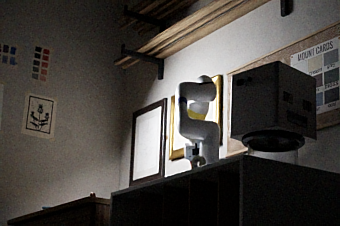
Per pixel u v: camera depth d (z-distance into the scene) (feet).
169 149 11.880
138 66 13.634
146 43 12.193
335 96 8.696
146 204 8.840
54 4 13.532
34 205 12.300
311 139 7.960
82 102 13.362
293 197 7.199
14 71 12.710
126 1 14.533
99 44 13.898
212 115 10.989
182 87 9.281
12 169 12.231
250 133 7.825
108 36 14.066
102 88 13.691
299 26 9.643
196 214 7.857
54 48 13.299
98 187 13.112
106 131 13.506
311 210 7.302
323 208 7.410
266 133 7.694
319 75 9.030
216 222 7.987
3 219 11.913
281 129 7.654
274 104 7.640
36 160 12.533
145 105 13.070
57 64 13.253
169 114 12.243
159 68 12.736
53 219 10.299
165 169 11.992
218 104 10.883
